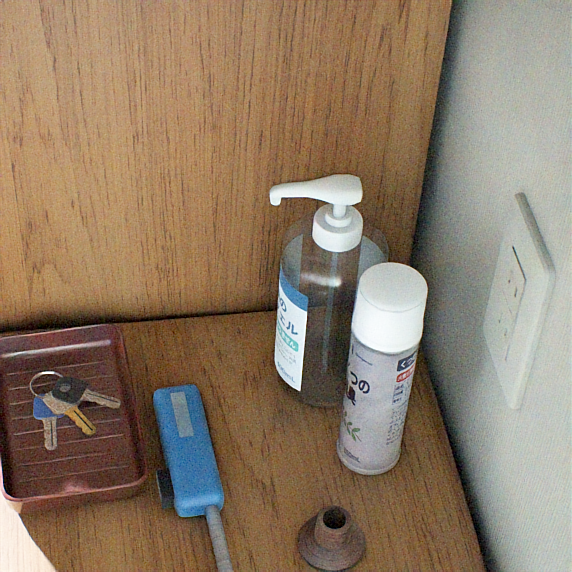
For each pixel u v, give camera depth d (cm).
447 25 88.1
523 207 78.2
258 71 88.8
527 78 76.9
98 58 86.4
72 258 99.1
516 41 78.3
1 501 92.6
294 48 87.8
